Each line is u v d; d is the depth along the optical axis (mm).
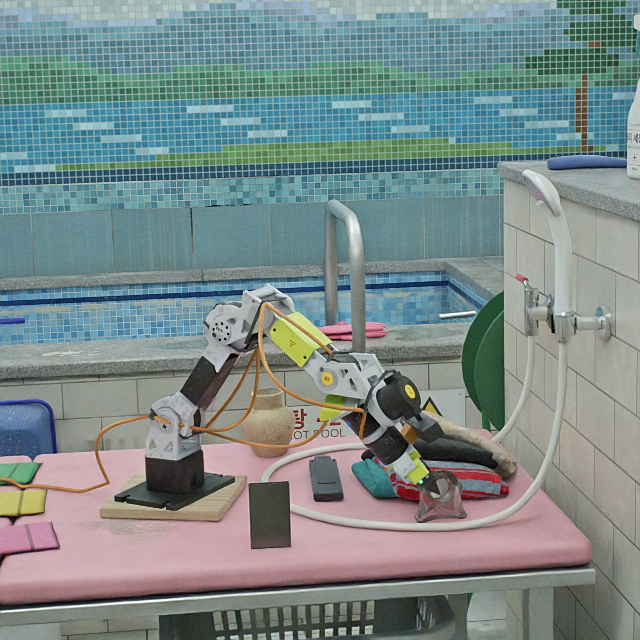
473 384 3027
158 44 5201
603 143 5468
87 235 5294
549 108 5418
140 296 5300
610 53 5409
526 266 2650
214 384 2292
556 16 5359
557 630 2556
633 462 2088
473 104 5380
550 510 2272
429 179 5412
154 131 5254
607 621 2253
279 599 2079
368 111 5337
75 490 2434
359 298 3582
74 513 2325
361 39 5286
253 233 5368
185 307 5328
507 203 2772
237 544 2152
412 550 2109
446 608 2394
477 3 5315
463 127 5391
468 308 5089
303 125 5317
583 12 5369
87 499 2399
